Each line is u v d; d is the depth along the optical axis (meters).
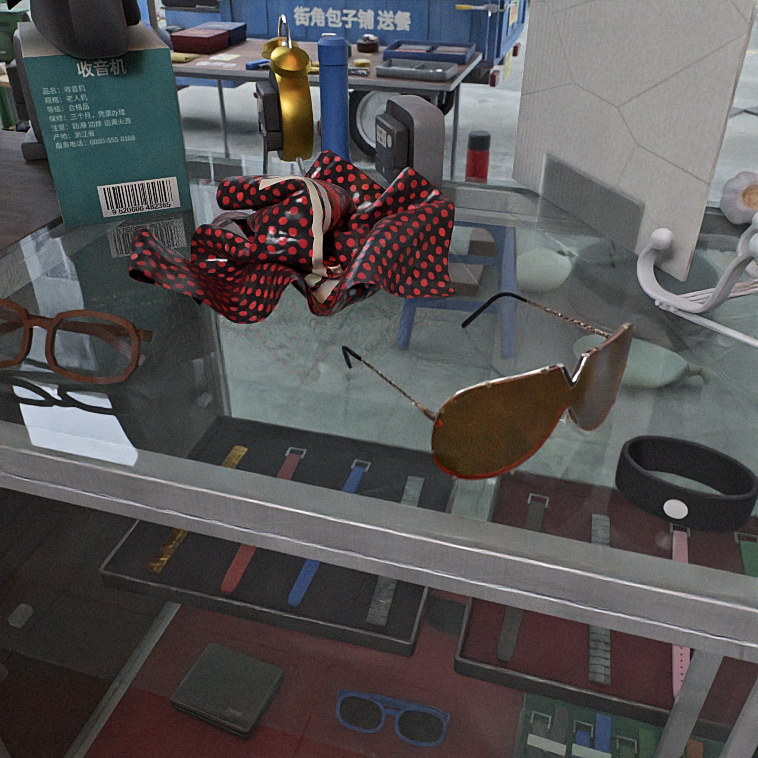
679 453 0.394
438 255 0.591
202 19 3.910
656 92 0.571
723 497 0.354
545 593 0.367
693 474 0.396
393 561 0.390
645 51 0.573
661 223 0.595
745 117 4.768
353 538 0.386
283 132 0.748
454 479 0.394
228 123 4.590
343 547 0.392
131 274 0.518
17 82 0.816
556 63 0.681
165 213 0.717
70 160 0.658
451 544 0.369
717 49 0.509
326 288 0.577
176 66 2.526
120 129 0.662
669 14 0.543
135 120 0.663
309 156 0.784
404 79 2.368
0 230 0.683
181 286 0.525
